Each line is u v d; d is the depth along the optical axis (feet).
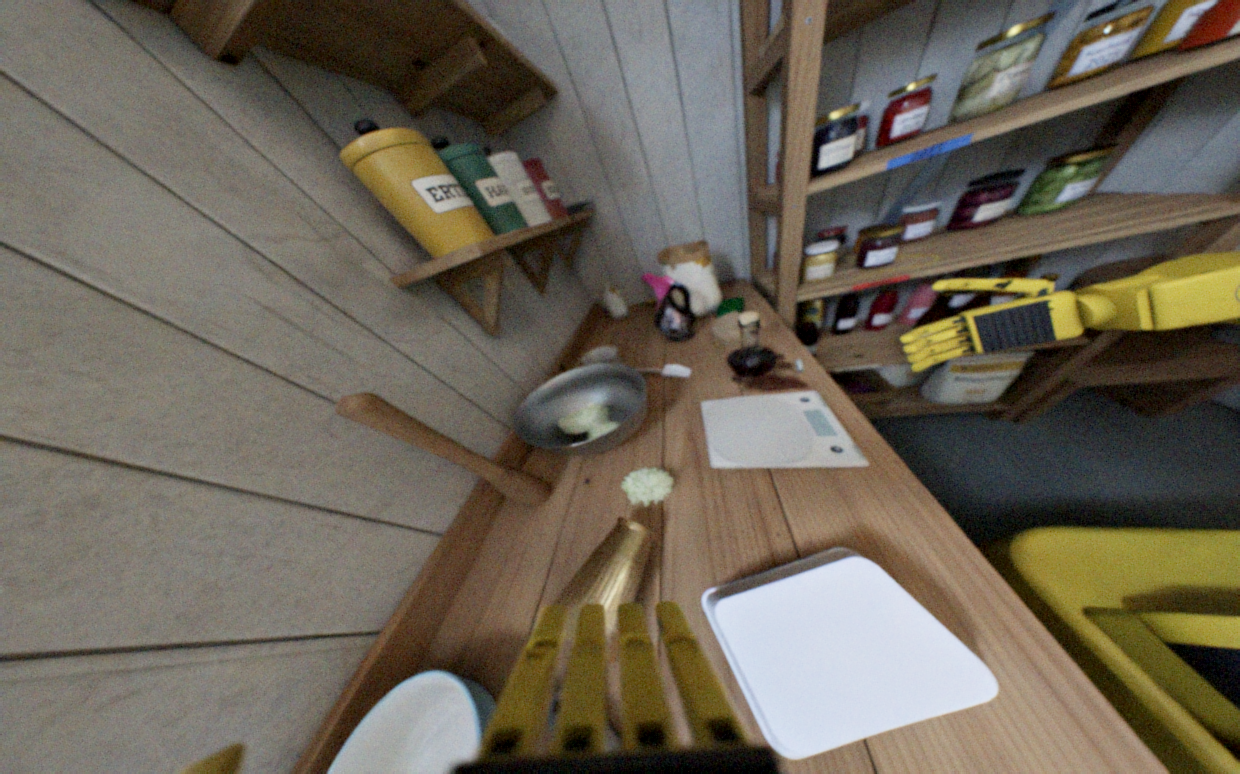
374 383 1.137
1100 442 2.824
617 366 1.763
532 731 0.246
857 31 1.809
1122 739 0.535
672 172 2.543
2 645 0.499
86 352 0.621
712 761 0.189
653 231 2.983
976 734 0.585
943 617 0.726
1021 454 2.954
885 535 0.902
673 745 0.228
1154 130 1.984
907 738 0.605
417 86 1.477
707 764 0.188
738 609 0.722
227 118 0.906
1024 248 1.866
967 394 3.097
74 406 0.598
